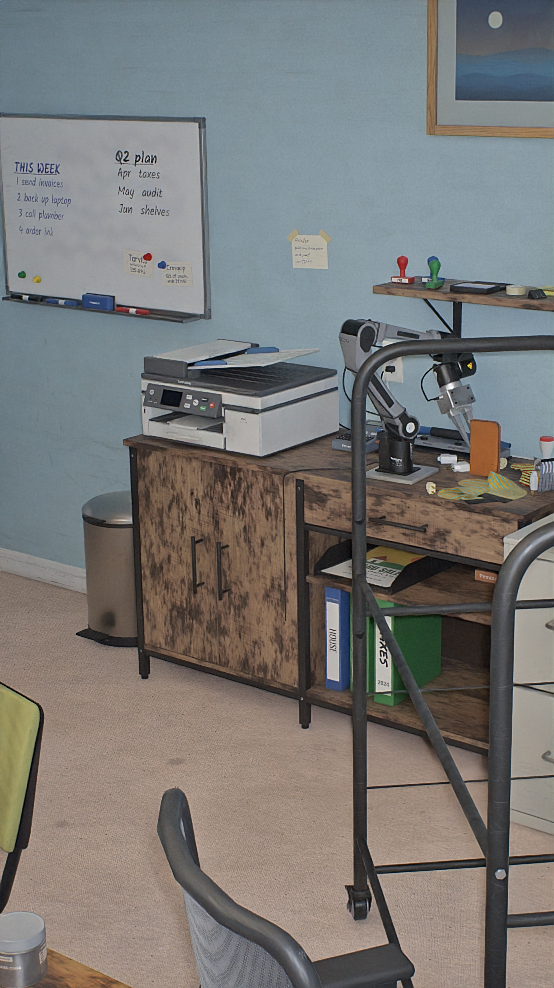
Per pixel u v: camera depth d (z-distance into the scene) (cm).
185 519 453.8
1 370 557.2
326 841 382.0
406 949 336.6
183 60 475.5
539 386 425.5
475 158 421.8
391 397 407.0
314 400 448.2
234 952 155.3
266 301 476.7
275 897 357.7
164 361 448.8
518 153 413.7
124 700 464.9
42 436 551.7
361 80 438.3
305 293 466.9
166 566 462.9
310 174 456.1
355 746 334.1
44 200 523.0
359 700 330.9
